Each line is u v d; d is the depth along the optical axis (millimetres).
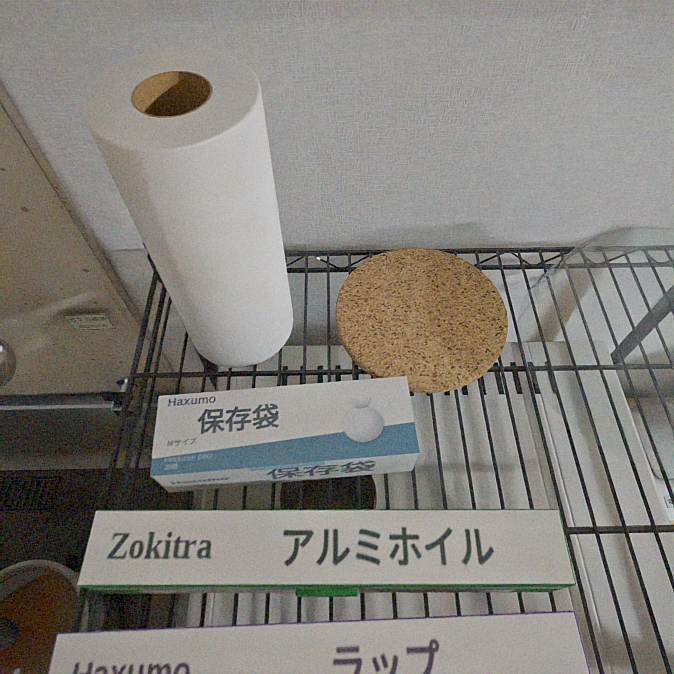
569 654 288
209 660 287
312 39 384
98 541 321
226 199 287
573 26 380
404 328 452
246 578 310
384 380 383
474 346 442
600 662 325
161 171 260
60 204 515
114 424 973
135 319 696
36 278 615
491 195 521
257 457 350
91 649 290
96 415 935
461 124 450
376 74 409
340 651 289
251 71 286
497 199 526
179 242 305
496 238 576
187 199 277
